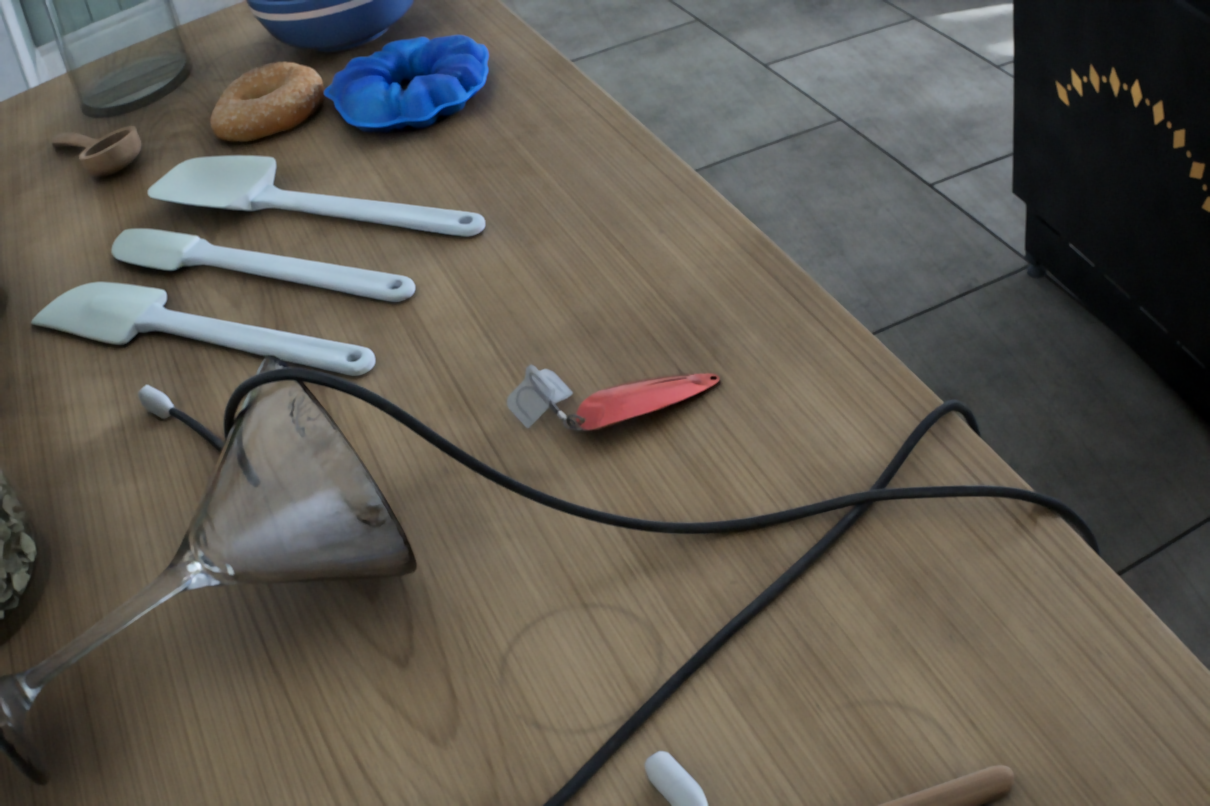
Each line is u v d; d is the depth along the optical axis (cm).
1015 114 196.1
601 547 57.2
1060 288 209.6
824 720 48.7
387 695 52.7
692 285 70.4
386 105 87.1
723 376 64.5
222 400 69.2
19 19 311.1
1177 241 166.1
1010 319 205.3
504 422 64.3
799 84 272.5
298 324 73.3
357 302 74.0
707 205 76.0
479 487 61.2
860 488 57.5
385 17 97.8
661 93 277.5
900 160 244.8
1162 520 169.0
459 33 99.7
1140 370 191.7
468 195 80.8
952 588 52.5
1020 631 50.2
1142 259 176.2
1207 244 159.5
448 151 85.5
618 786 47.9
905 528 55.3
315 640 55.5
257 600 57.7
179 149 93.0
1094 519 171.4
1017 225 224.1
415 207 79.2
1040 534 53.8
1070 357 196.4
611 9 314.6
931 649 50.3
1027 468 180.7
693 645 52.4
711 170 250.9
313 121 92.3
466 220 77.9
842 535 55.6
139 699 54.1
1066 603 50.8
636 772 48.3
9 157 98.7
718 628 52.9
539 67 92.8
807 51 283.8
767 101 268.5
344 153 87.7
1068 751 45.6
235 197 82.2
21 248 86.3
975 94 260.2
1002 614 51.0
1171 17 148.7
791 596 53.6
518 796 48.2
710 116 266.9
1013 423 187.8
